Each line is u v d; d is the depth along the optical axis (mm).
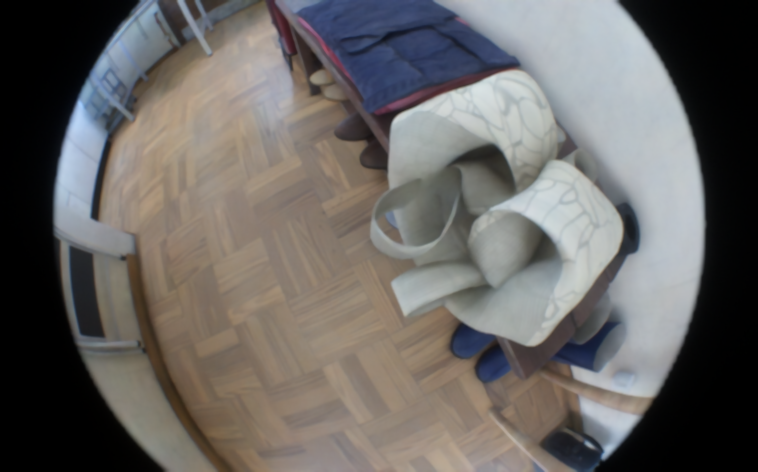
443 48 287
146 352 475
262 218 721
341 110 844
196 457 321
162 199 753
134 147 873
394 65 262
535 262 159
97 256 404
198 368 564
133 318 513
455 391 564
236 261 680
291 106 860
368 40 280
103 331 271
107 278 418
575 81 227
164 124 896
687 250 89
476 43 287
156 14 620
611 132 211
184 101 938
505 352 219
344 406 555
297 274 671
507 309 145
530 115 134
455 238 235
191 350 583
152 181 785
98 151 715
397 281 175
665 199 140
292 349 606
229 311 633
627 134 181
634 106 143
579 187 116
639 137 159
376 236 174
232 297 647
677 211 114
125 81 967
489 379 528
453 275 170
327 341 615
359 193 742
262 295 651
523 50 282
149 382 409
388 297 652
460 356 567
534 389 543
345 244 696
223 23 1285
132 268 618
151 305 619
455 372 583
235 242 699
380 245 178
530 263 166
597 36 131
